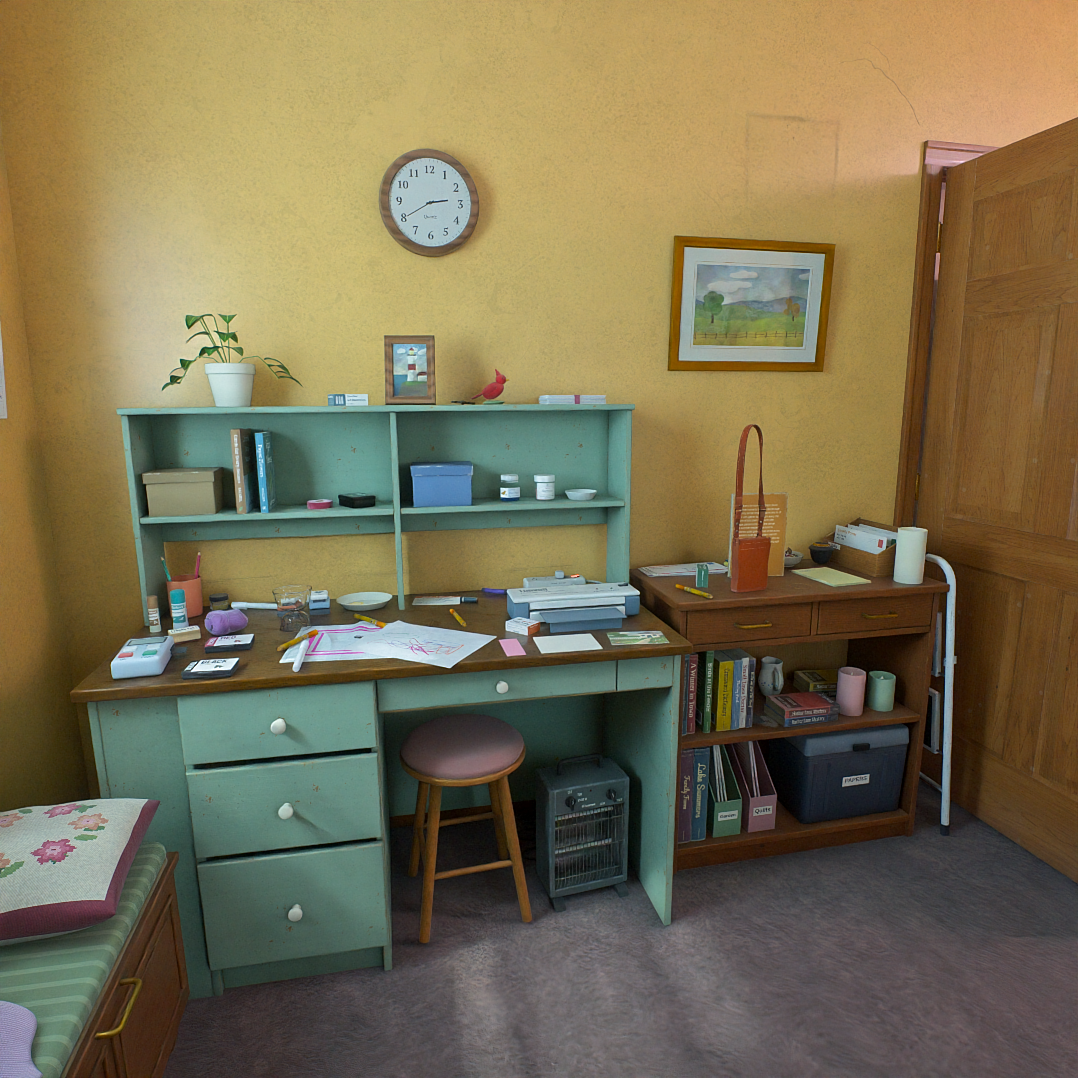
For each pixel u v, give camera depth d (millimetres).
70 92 1668
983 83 2142
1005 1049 1390
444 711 2093
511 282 1965
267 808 1468
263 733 1437
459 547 2073
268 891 1502
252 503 1832
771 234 2092
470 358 1980
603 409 1872
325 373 1908
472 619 1786
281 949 1533
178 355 1825
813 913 1791
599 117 1931
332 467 1921
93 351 1783
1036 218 1880
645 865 1874
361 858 1532
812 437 2243
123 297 1774
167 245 1773
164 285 1788
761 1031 1447
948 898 1835
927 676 2007
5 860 1097
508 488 1911
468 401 2001
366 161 1832
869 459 2300
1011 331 1977
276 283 1842
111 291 1766
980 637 2137
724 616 1834
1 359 1604
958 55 2109
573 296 2007
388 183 1805
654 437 2134
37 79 1649
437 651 1548
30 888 1065
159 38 1685
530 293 1981
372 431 1925
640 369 2086
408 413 1936
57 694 1827
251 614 1840
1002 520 2048
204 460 1851
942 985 1554
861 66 2054
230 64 1727
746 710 1954
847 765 2035
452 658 1505
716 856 1985
